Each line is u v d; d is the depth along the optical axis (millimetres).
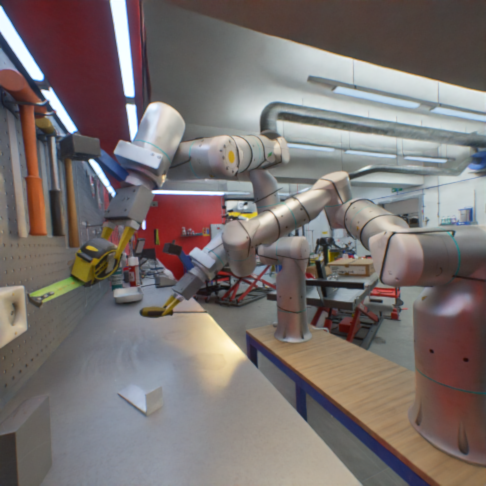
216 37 2213
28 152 526
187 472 290
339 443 1452
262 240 755
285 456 303
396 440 491
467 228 468
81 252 462
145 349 636
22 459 261
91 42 547
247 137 725
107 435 354
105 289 1473
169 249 774
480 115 3119
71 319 810
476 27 1393
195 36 2192
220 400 415
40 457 291
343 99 3305
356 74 2821
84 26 510
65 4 466
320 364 788
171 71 2604
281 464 293
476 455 440
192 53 2378
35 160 534
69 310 796
